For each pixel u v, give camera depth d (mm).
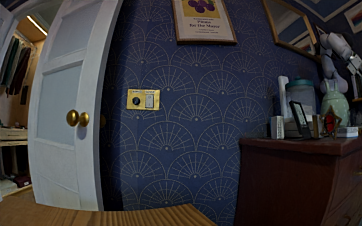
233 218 666
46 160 434
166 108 677
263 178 489
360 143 210
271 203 412
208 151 684
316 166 264
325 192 213
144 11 712
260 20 823
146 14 712
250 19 808
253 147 586
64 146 427
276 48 813
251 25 802
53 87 478
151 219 322
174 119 677
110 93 648
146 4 719
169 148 661
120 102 651
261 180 500
